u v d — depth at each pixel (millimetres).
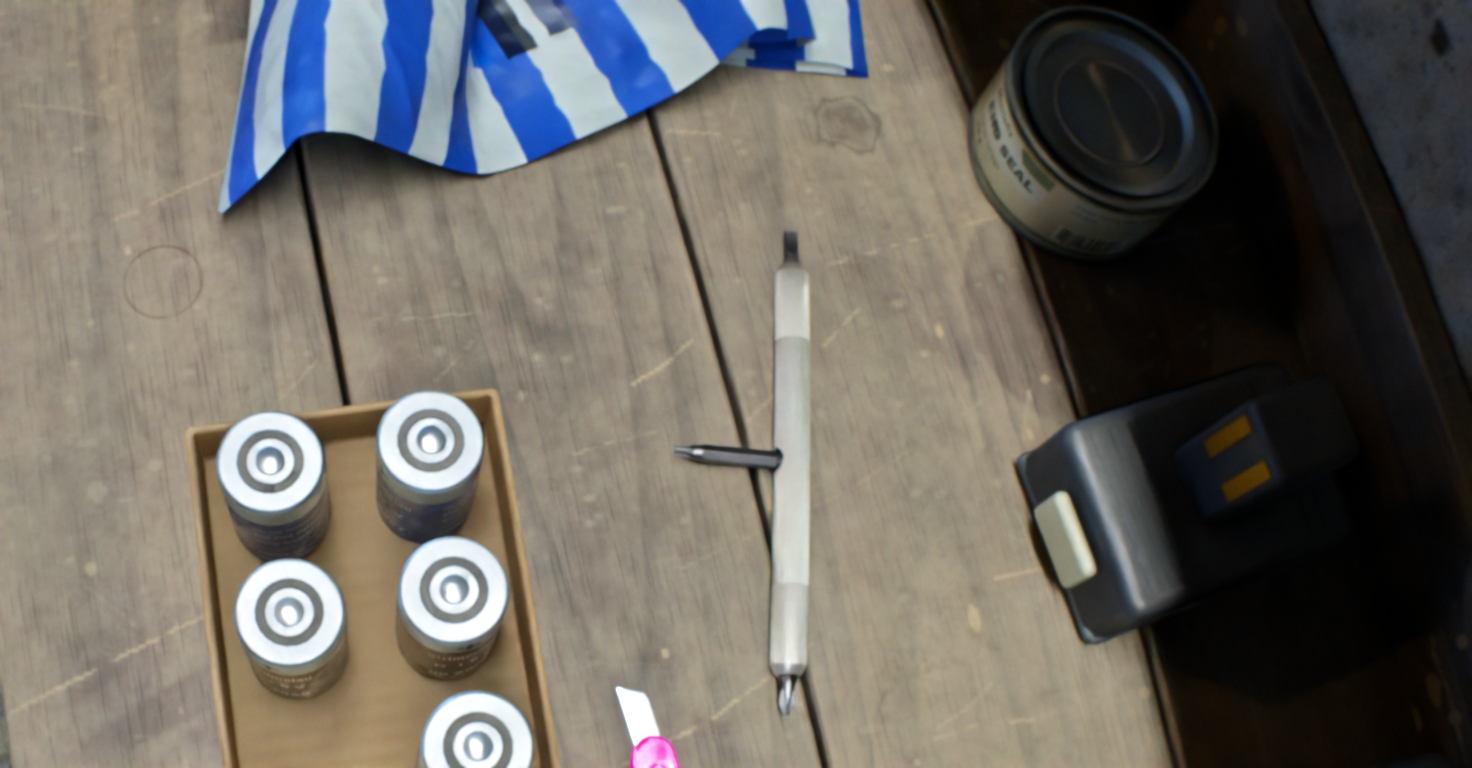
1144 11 585
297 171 548
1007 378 537
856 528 520
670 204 549
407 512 476
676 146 555
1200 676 510
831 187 554
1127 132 518
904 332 539
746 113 560
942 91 567
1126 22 526
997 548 520
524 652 498
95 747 492
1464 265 460
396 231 542
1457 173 453
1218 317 548
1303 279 534
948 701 505
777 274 534
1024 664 509
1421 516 487
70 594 505
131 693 497
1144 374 540
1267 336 547
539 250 542
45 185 543
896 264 546
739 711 502
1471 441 464
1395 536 505
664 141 556
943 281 545
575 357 532
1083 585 497
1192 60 574
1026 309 544
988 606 514
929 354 538
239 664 498
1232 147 561
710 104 561
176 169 546
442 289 537
